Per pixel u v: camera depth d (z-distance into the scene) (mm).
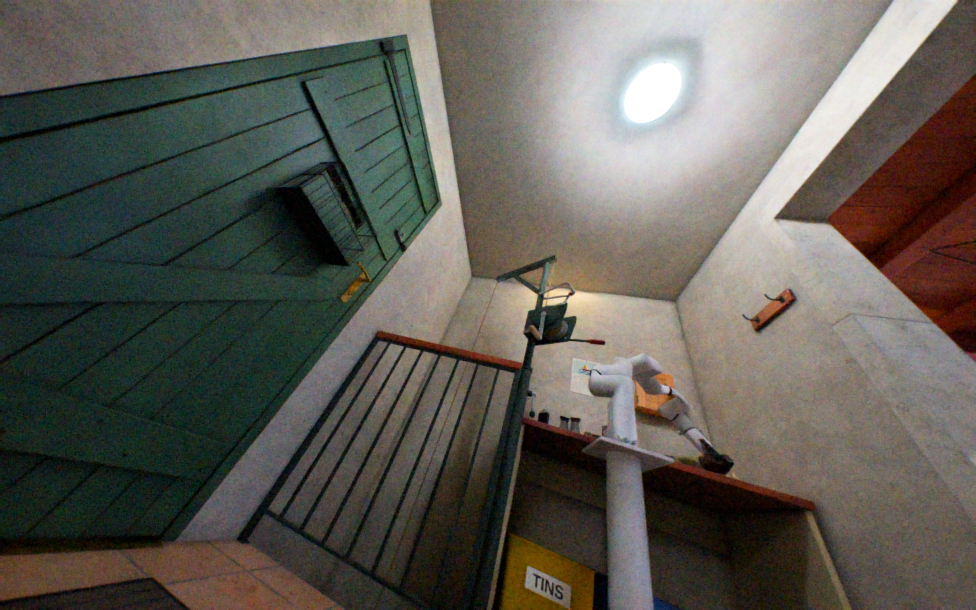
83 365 530
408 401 1939
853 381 909
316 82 875
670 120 1437
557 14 1285
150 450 635
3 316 444
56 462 519
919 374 785
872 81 1010
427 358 2139
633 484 806
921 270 1579
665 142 1513
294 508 1095
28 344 474
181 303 657
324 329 1096
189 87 605
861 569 806
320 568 1312
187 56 594
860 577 805
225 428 799
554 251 2318
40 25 432
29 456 489
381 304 1433
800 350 1113
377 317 1419
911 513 725
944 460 682
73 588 459
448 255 2203
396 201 1417
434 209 1834
